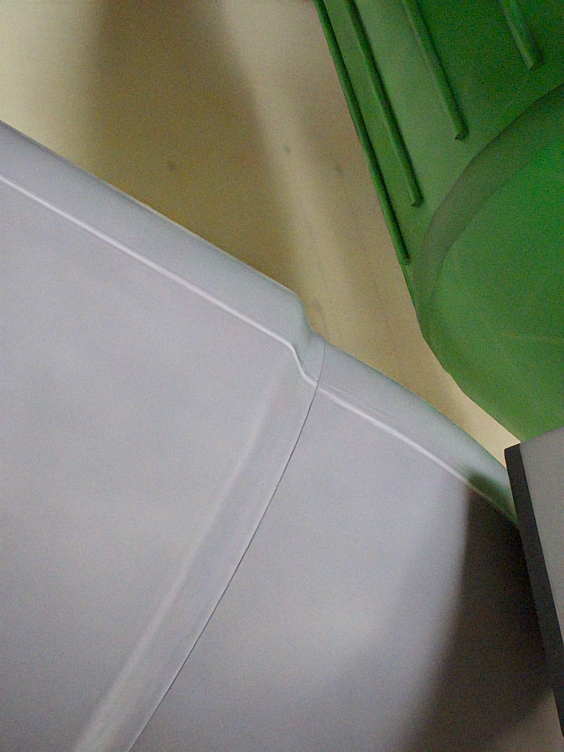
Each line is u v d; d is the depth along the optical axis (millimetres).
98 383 106
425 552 115
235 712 108
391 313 421
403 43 260
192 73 449
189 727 108
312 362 123
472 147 235
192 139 429
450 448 126
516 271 229
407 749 111
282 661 108
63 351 106
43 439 103
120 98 426
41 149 125
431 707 112
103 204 121
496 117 232
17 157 119
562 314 225
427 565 115
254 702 108
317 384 121
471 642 115
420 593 113
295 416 116
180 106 436
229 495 107
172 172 416
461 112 239
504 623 117
